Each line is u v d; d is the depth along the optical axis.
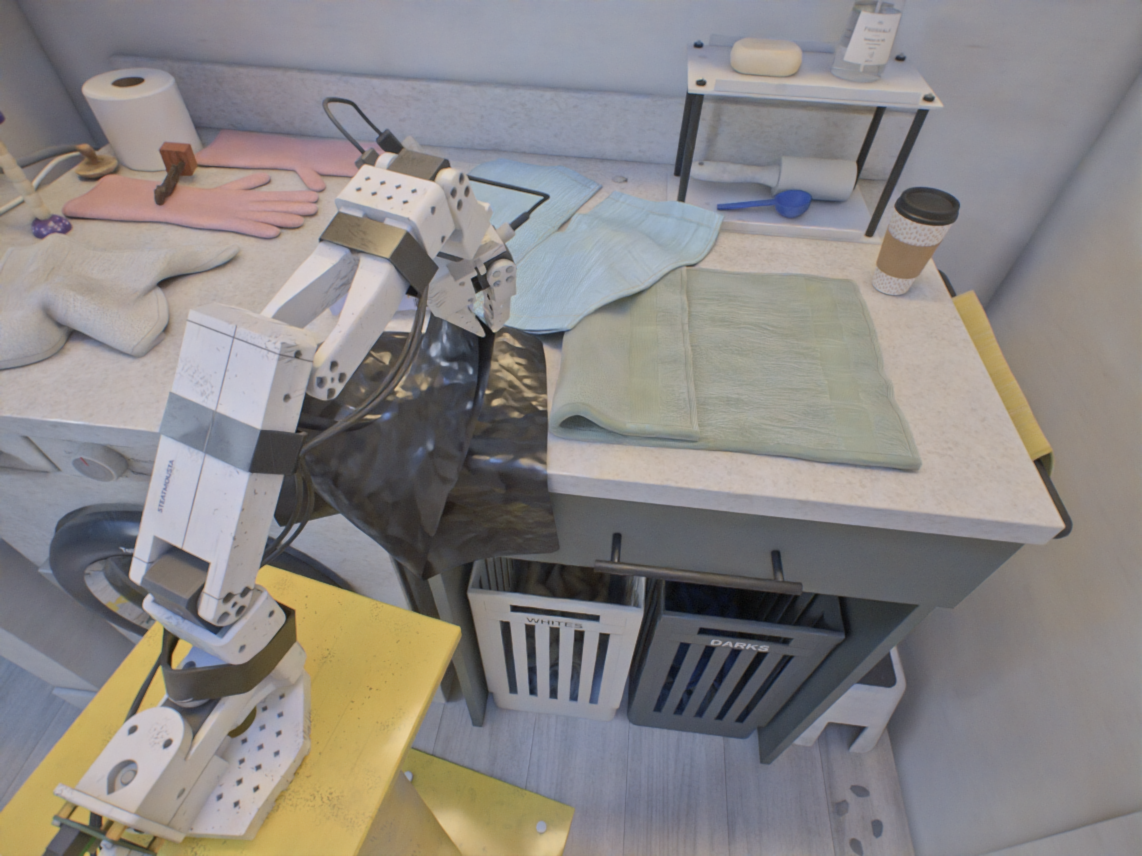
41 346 0.603
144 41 0.909
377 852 0.520
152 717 0.304
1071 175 0.903
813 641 0.879
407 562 0.556
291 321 0.322
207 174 0.877
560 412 0.538
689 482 0.535
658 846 1.121
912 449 0.550
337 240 0.323
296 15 0.860
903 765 1.191
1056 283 0.910
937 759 1.083
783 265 0.764
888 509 0.524
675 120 0.890
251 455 0.268
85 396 0.584
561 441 0.563
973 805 0.976
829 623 0.899
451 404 0.529
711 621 0.857
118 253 0.728
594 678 1.314
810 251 0.787
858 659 0.832
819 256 0.780
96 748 0.362
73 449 0.696
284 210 0.801
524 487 0.544
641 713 1.193
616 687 1.102
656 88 0.877
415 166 0.345
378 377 0.592
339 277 0.330
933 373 0.638
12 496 0.802
